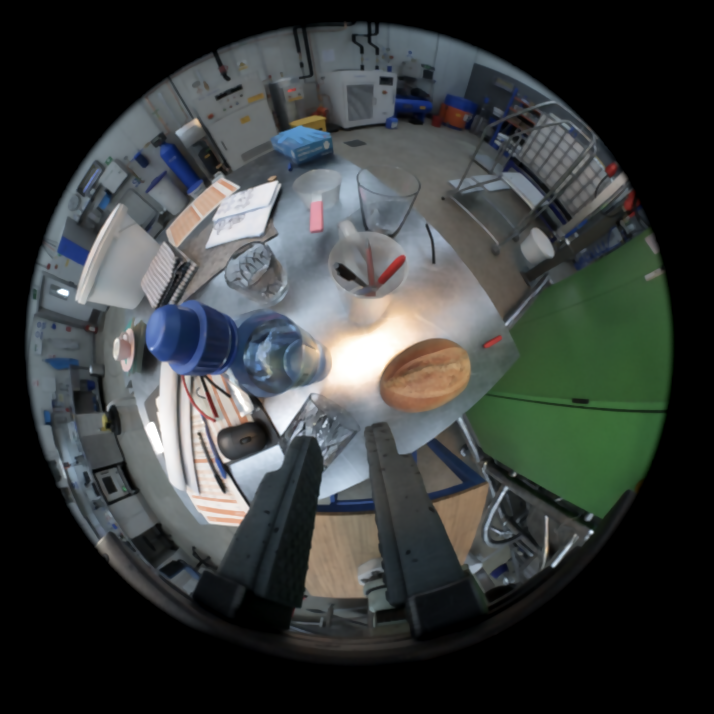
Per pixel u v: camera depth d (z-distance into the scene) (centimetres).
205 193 39.8
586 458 13.1
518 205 140.5
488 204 139.4
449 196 129.8
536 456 35.2
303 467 5.8
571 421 20.0
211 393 29.8
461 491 33.0
